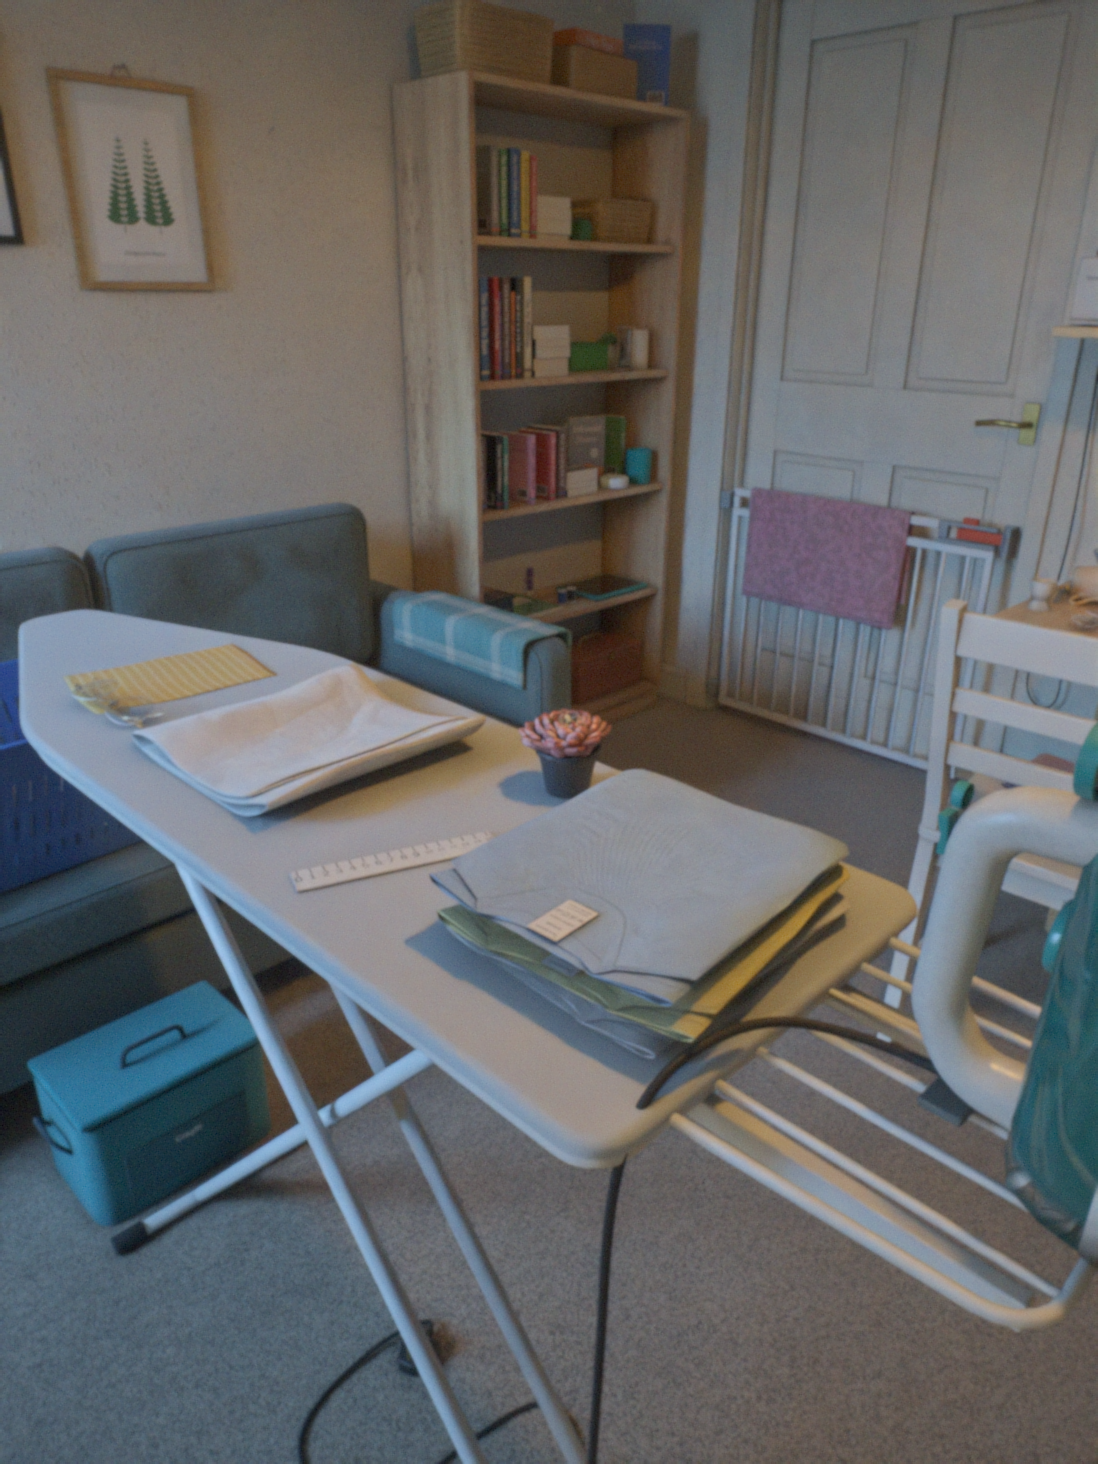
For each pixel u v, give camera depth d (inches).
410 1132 45.55
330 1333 55.45
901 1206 63.43
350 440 107.05
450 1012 24.75
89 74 80.48
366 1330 55.63
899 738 122.77
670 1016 22.89
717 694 135.42
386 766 37.47
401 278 104.86
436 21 92.80
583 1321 56.20
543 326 108.00
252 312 95.77
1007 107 96.58
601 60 102.91
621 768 121.28
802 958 26.86
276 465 101.95
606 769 37.37
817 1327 55.98
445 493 109.34
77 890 64.94
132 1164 60.92
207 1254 59.93
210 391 95.12
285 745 38.39
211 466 97.26
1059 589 84.85
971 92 98.38
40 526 88.08
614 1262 59.63
